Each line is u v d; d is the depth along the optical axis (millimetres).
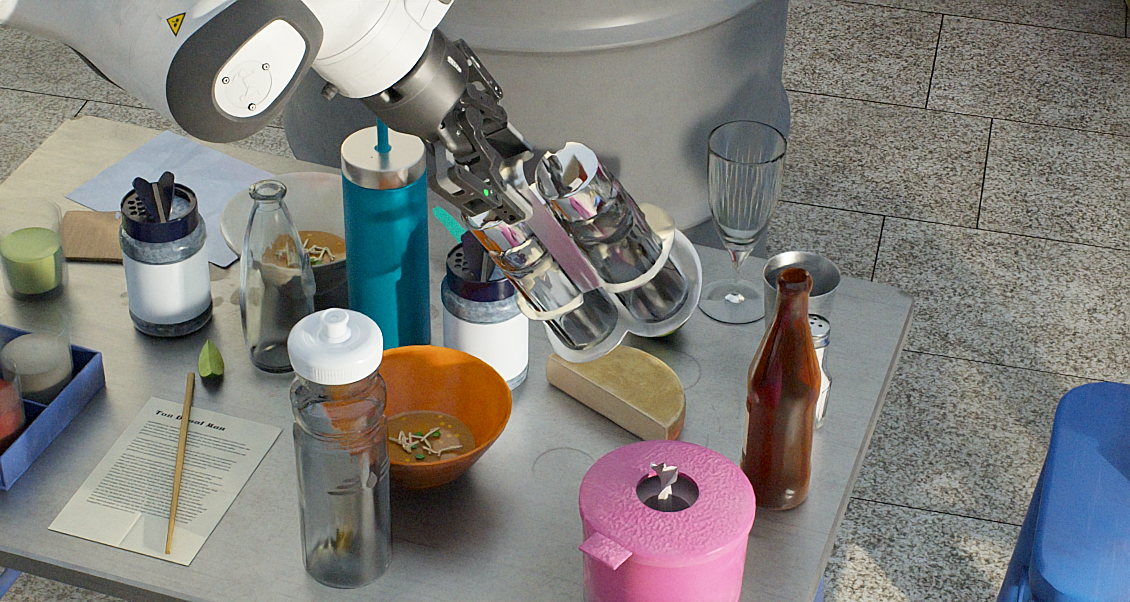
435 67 1484
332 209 2051
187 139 2209
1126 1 3528
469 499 1787
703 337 1969
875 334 1979
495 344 1852
